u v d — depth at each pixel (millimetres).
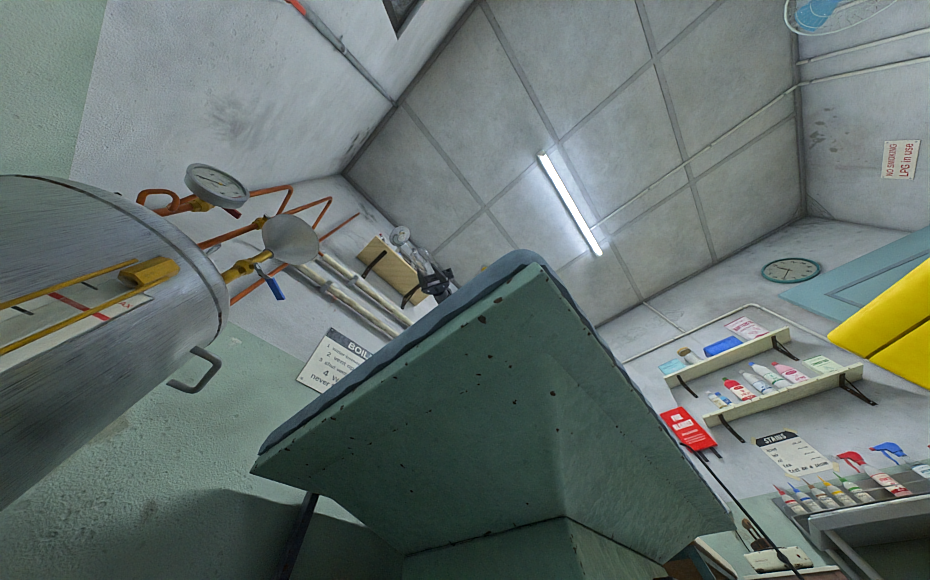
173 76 469
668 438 402
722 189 2013
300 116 901
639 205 2078
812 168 1882
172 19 405
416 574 440
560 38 1511
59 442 199
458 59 1560
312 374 737
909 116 1360
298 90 785
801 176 1953
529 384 299
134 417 436
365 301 1167
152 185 614
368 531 608
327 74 843
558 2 1428
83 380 203
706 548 963
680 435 1766
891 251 1532
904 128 1401
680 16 1465
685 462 452
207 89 542
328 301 978
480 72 1596
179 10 403
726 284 2214
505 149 1839
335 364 821
